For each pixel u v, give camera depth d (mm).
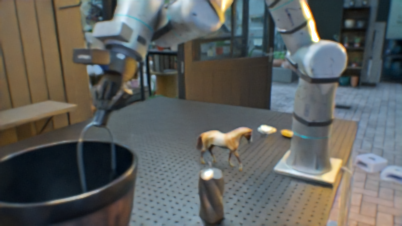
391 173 2792
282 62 7382
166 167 1156
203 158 1228
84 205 550
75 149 807
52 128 1877
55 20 1802
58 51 1847
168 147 1342
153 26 780
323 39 12163
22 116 1517
